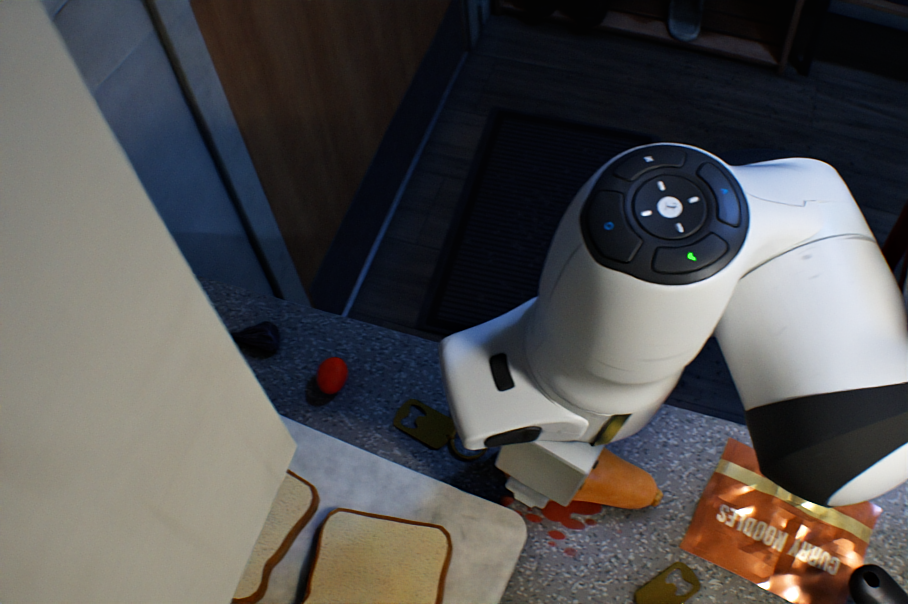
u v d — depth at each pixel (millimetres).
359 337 774
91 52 883
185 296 232
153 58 992
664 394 468
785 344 400
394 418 731
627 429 493
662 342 393
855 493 391
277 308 794
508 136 2041
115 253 197
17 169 158
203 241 1217
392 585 640
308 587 643
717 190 374
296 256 1538
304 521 673
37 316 175
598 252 376
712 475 689
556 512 684
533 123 2056
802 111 2035
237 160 1223
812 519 660
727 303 400
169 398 236
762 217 384
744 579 645
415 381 749
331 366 732
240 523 303
